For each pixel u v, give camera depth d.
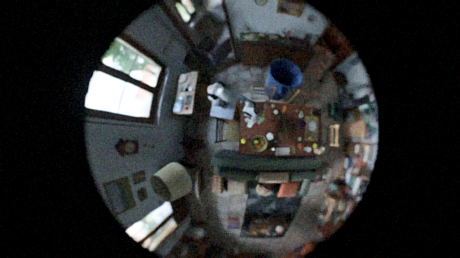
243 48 1.432
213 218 2.082
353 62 0.769
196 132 2.285
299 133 1.184
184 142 2.034
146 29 0.612
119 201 0.481
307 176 1.007
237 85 2.163
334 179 1.504
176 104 1.616
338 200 0.960
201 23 1.784
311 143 1.134
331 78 1.657
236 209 1.989
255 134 1.304
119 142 0.662
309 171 1.144
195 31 1.838
